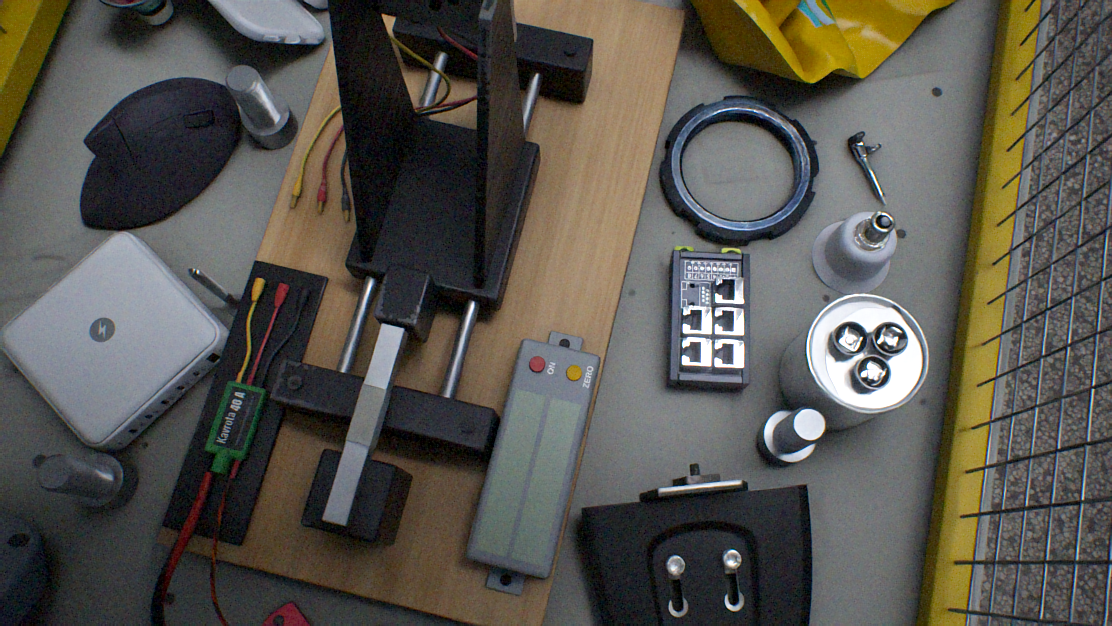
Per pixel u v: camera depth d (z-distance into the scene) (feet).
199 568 1.760
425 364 1.792
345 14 1.319
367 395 1.556
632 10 1.999
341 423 1.752
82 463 1.644
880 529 1.779
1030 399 4.661
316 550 1.699
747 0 1.841
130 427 1.756
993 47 2.056
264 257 1.850
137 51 2.053
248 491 1.714
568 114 1.933
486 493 1.642
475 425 1.628
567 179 1.894
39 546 1.667
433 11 1.428
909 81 2.034
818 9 1.994
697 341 1.768
